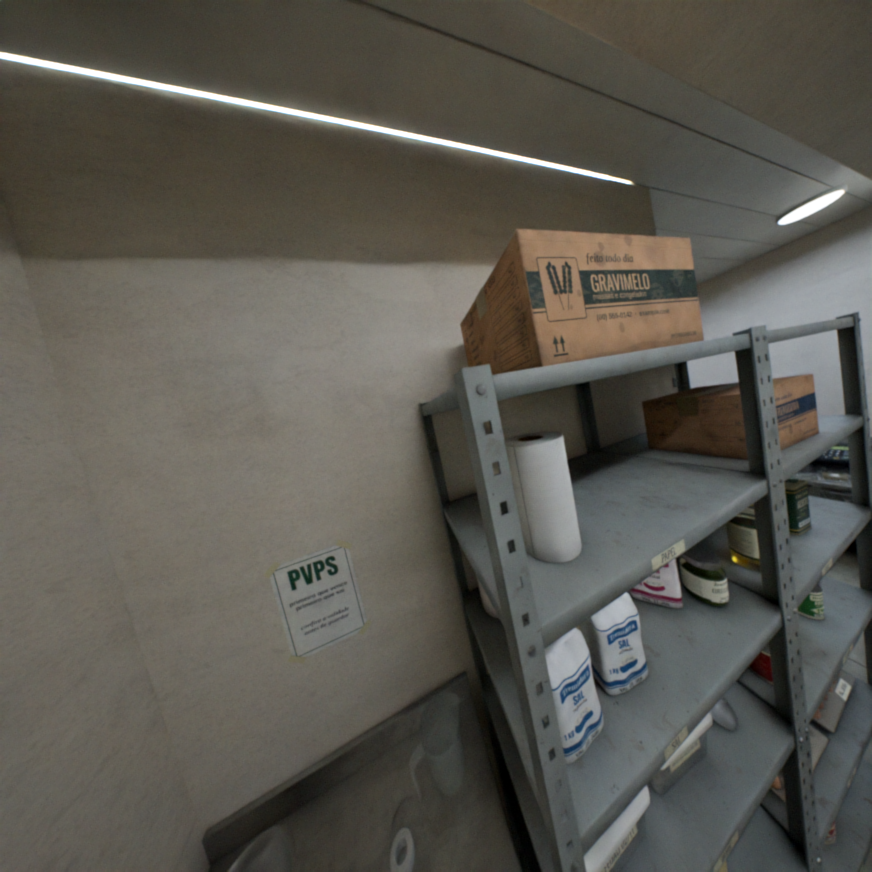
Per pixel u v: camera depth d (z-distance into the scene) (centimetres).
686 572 52.4
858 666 106.6
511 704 40.6
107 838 36.3
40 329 42.0
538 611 27.2
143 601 46.4
